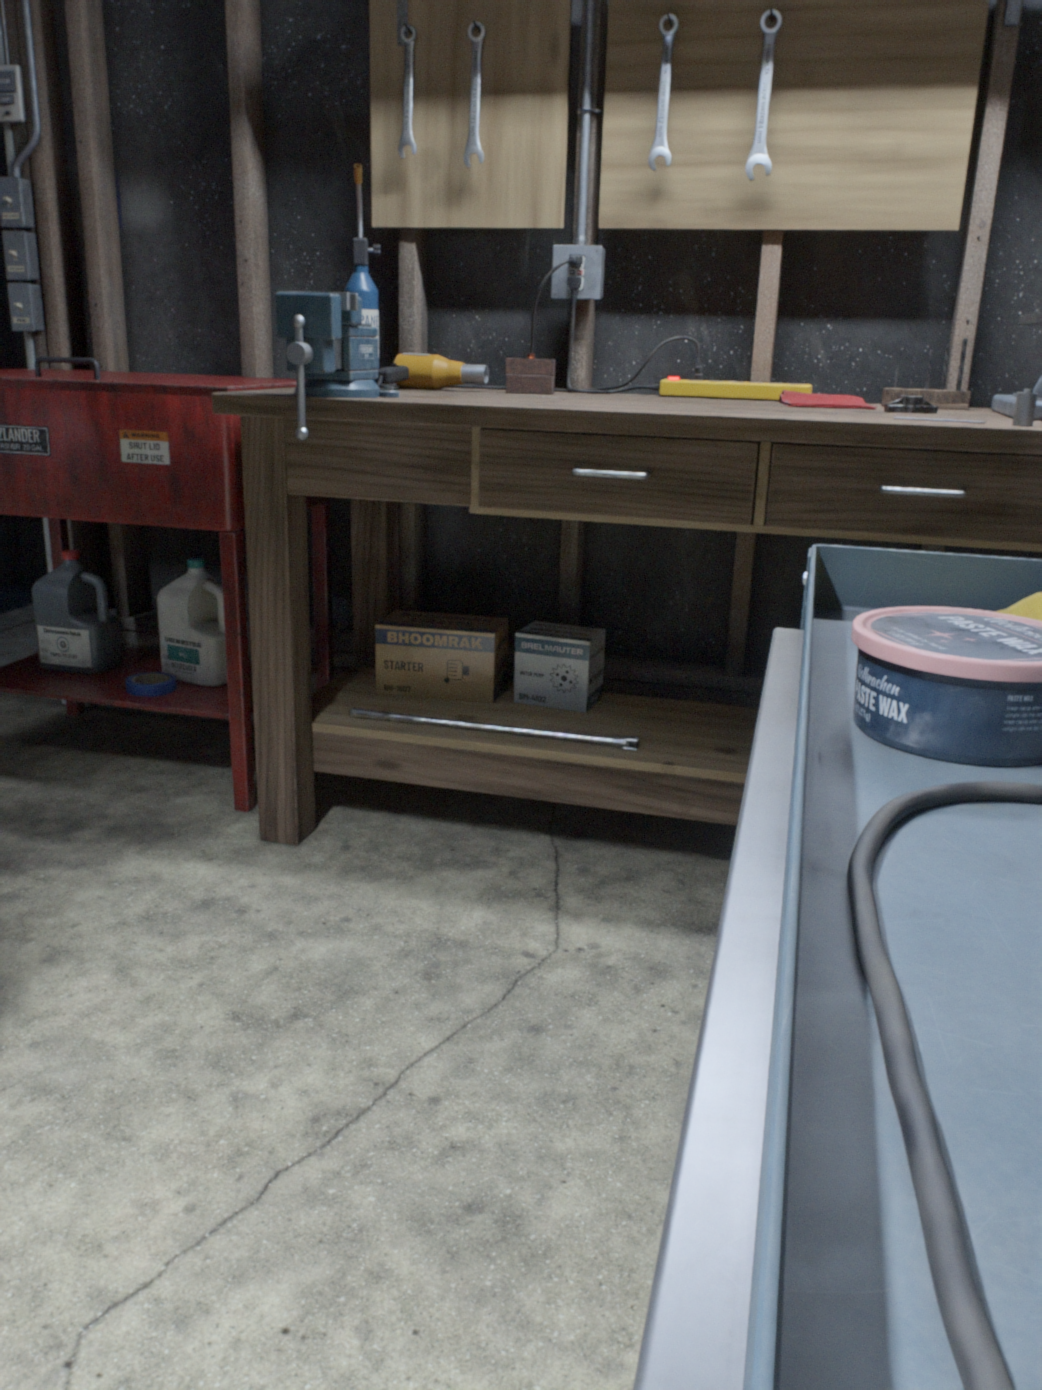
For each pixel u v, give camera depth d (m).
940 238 2.335
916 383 2.425
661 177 2.340
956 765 0.557
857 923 0.386
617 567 2.712
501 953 1.924
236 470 2.245
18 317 2.777
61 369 2.791
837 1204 0.269
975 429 1.722
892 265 2.373
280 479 2.078
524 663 2.446
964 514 1.779
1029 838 0.475
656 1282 0.258
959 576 0.856
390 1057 1.637
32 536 4.410
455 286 2.618
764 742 0.611
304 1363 1.146
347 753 2.311
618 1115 1.528
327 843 2.320
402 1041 1.675
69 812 2.432
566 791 2.209
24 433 2.317
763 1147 0.268
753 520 1.886
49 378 2.285
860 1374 0.224
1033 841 0.473
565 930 2.005
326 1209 1.349
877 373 2.439
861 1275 0.248
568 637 2.406
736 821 2.137
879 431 1.758
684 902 2.118
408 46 2.363
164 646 2.641
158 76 2.654
